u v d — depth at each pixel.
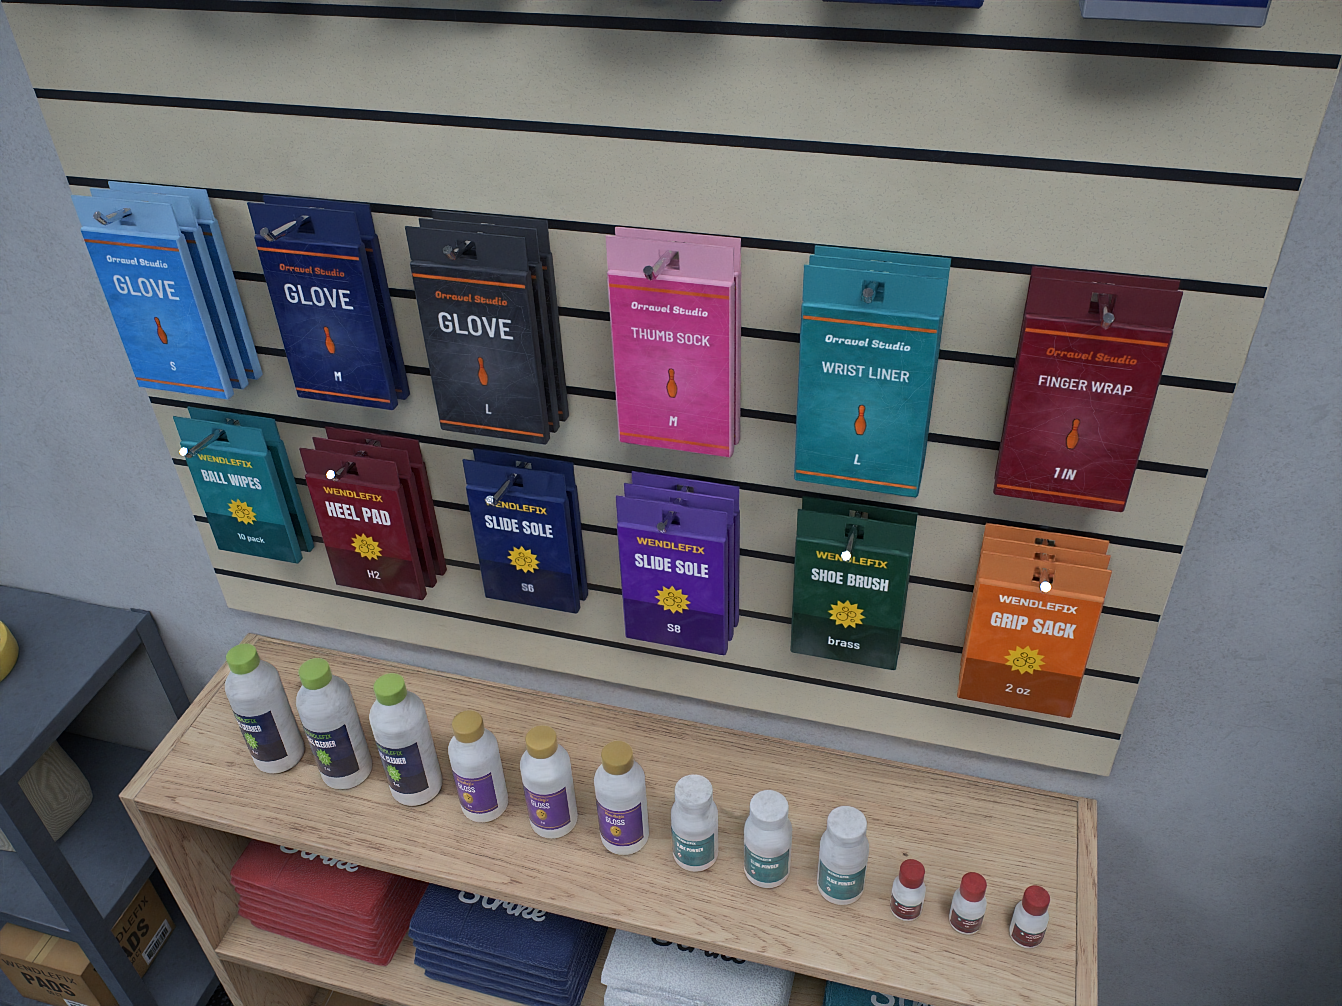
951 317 0.911
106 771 1.710
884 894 1.150
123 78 0.988
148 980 1.783
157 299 1.042
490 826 1.230
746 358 0.988
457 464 1.163
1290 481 0.939
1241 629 1.045
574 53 0.863
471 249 0.950
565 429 1.094
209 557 1.374
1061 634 0.989
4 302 1.232
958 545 1.049
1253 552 0.991
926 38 0.786
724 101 0.854
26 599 1.542
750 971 1.291
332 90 0.939
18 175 1.116
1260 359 0.883
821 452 0.941
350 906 1.373
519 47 0.872
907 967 1.087
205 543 1.359
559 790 1.167
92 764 1.721
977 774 1.264
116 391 1.269
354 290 1.003
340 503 1.144
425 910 1.367
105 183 1.064
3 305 1.235
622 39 0.846
